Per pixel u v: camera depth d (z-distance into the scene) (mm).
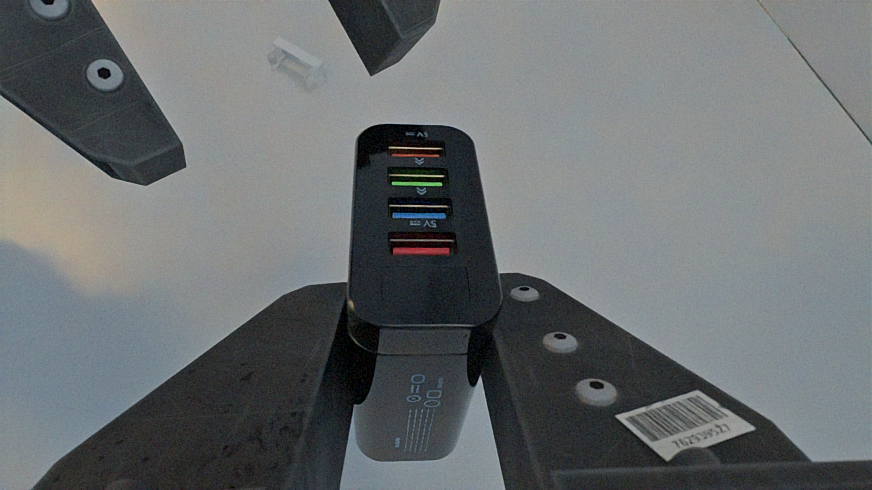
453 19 467
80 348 353
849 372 365
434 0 124
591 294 379
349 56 448
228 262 378
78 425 335
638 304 378
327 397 90
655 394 77
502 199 404
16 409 337
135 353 353
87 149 95
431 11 123
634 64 456
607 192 409
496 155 418
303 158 411
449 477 332
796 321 377
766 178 419
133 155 98
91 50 96
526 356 89
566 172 415
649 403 75
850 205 413
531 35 463
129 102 98
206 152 410
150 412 81
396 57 137
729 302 380
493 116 431
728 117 439
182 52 443
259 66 441
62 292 366
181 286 370
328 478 87
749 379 361
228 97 429
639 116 436
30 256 374
